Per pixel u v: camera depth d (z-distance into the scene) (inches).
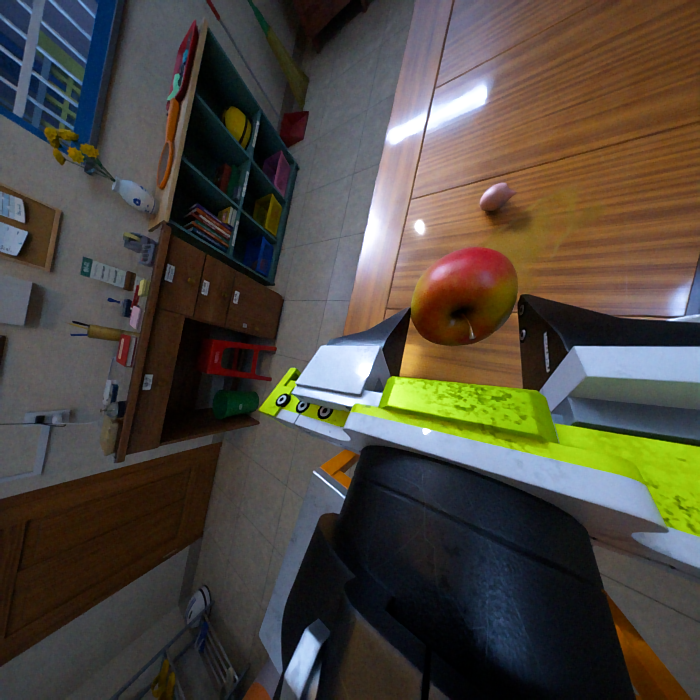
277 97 62.29
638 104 6.15
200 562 68.76
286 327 57.49
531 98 7.63
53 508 39.45
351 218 48.83
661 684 5.77
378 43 50.00
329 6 53.17
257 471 57.77
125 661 53.41
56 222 33.40
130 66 37.12
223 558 62.09
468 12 9.27
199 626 58.99
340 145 53.43
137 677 46.25
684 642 20.16
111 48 34.54
